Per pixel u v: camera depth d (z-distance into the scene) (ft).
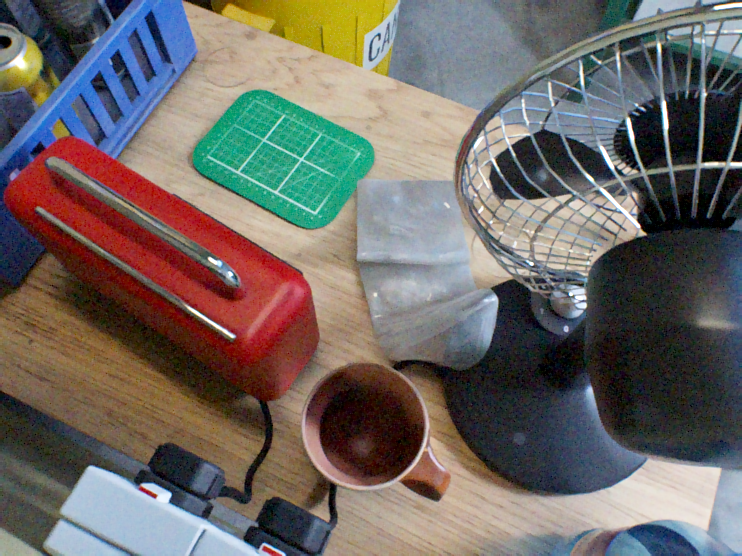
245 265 1.495
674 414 0.892
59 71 2.327
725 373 0.873
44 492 1.342
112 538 0.815
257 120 2.287
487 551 1.714
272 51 2.440
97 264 1.519
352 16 3.855
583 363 1.584
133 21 1.992
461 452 1.822
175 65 2.296
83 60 1.896
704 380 0.879
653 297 0.947
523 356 1.824
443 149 2.262
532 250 1.188
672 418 0.895
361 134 2.283
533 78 0.956
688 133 1.231
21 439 2.352
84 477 0.845
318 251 2.084
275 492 1.768
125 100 2.148
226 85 2.367
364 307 2.004
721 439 0.884
